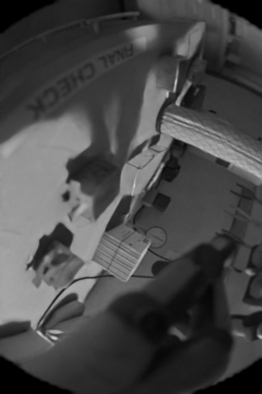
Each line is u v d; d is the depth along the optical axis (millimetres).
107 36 84
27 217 113
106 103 134
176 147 449
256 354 224
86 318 271
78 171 149
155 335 54
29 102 72
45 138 98
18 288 128
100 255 296
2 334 103
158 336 53
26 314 155
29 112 76
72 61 79
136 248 279
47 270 140
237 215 495
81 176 146
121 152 209
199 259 96
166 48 161
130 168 265
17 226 106
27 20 287
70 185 139
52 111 91
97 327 56
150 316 61
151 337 52
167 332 59
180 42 181
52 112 91
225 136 222
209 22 530
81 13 535
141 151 272
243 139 218
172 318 67
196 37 217
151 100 209
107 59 101
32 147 92
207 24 558
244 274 420
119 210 316
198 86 363
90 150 150
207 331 61
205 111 391
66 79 84
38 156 100
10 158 80
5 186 84
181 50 201
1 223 90
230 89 837
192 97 340
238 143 217
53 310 236
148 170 369
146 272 463
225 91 824
